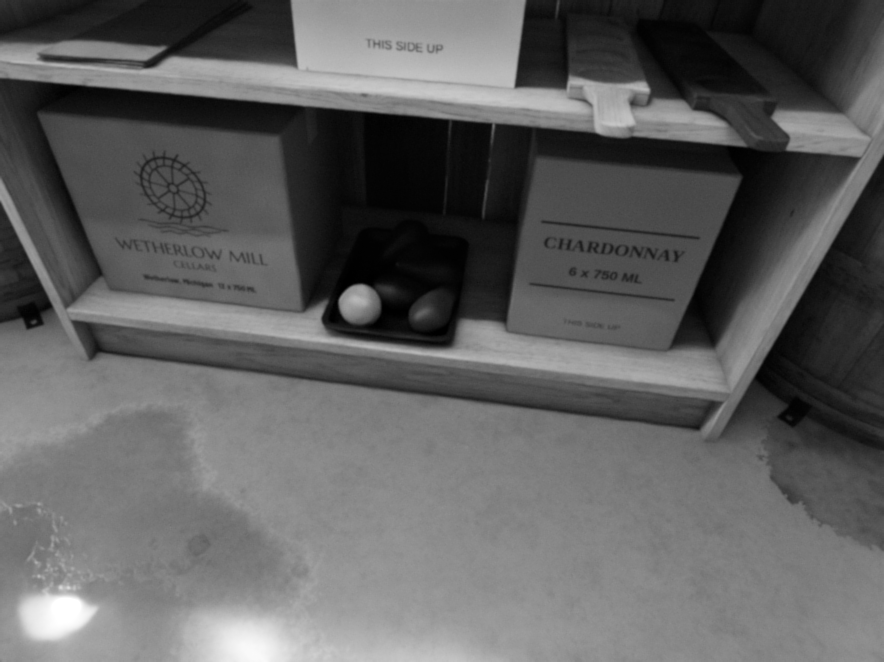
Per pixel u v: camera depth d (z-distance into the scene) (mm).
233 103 856
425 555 780
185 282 967
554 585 756
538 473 891
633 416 979
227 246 906
